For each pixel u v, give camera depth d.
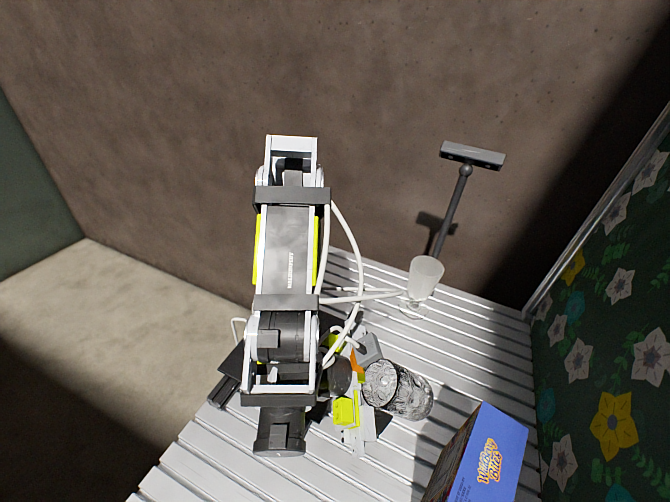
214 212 1.393
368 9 0.722
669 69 0.578
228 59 0.942
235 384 0.587
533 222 0.836
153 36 1.008
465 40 0.679
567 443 0.484
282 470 0.516
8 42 1.328
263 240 0.354
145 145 1.332
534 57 0.647
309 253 0.355
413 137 0.842
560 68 0.640
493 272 0.972
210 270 1.697
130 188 1.571
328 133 0.941
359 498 0.485
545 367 0.633
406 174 0.911
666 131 0.497
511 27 0.636
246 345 0.328
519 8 0.616
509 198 0.827
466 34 0.673
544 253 0.871
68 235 2.048
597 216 0.606
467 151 0.612
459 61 0.705
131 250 1.970
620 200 0.569
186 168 1.305
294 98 0.924
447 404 0.612
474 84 0.717
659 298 0.401
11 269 1.821
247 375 0.321
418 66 0.744
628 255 0.492
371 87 0.815
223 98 1.029
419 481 0.508
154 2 0.938
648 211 0.480
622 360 0.428
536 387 0.642
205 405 0.577
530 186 0.789
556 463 0.494
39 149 1.736
